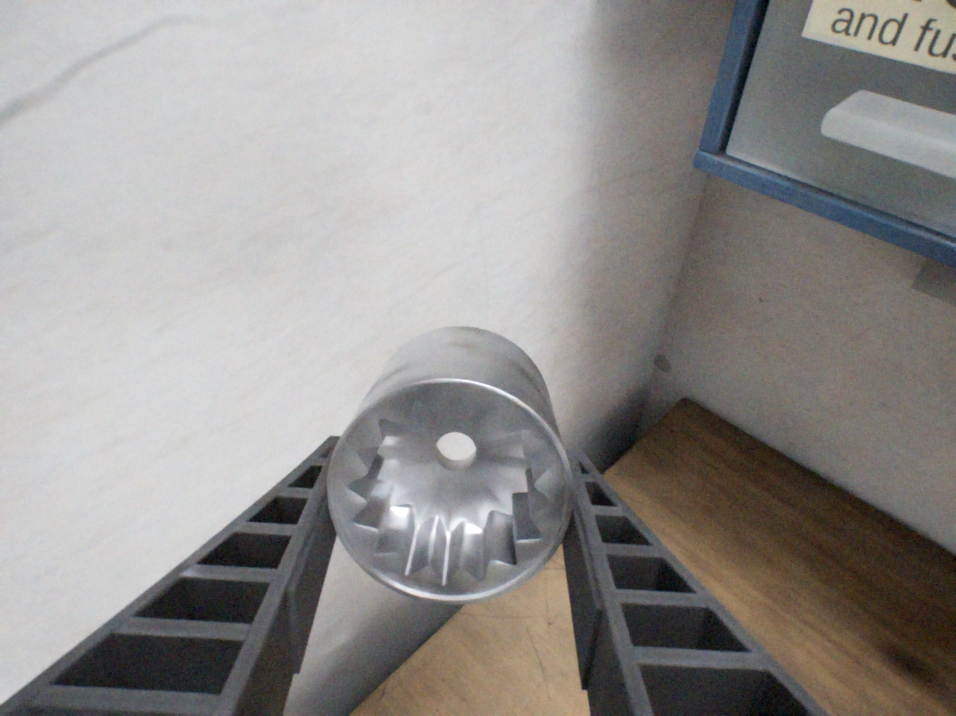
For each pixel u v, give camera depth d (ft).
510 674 1.121
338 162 0.632
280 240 0.629
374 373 0.838
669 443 1.488
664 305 1.479
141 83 0.472
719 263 1.366
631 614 0.326
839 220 0.617
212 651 0.289
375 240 0.721
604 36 0.833
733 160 0.670
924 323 1.136
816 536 1.318
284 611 0.317
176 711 0.250
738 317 1.397
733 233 1.309
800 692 0.275
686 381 1.591
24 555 0.599
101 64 0.448
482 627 1.179
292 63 0.548
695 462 1.449
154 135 0.497
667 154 1.120
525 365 0.470
